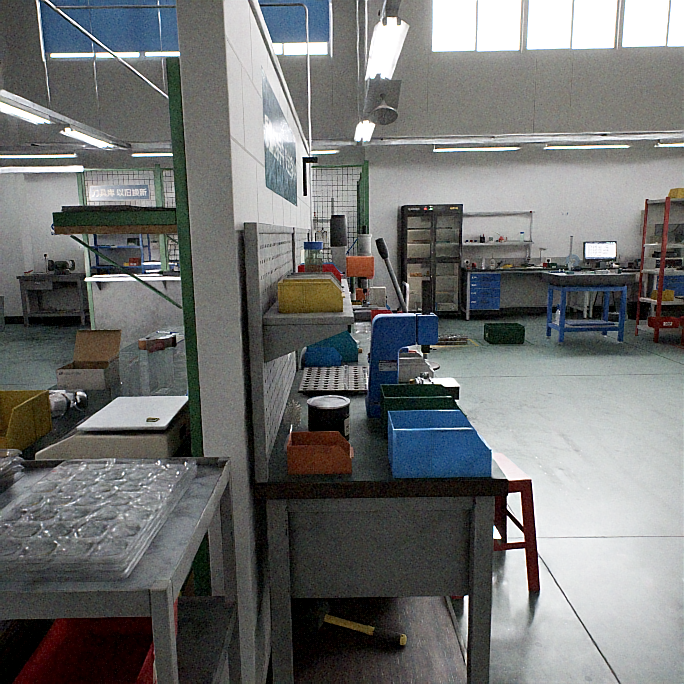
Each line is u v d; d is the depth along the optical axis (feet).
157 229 4.527
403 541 5.084
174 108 4.368
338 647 5.857
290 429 5.765
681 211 24.624
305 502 4.880
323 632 6.079
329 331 4.592
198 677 3.791
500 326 24.987
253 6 5.310
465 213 31.686
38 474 4.222
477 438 4.709
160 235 22.928
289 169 9.278
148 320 23.549
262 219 5.878
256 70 5.623
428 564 5.123
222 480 4.029
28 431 5.465
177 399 5.616
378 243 6.399
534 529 7.571
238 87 4.561
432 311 31.117
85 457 4.879
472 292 30.182
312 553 5.105
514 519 8.215
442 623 6.189
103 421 4.988
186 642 4.115
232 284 4.374
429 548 5.096
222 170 4.226
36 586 2.872
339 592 5.172
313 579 5.150
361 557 5.112
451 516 5.042
